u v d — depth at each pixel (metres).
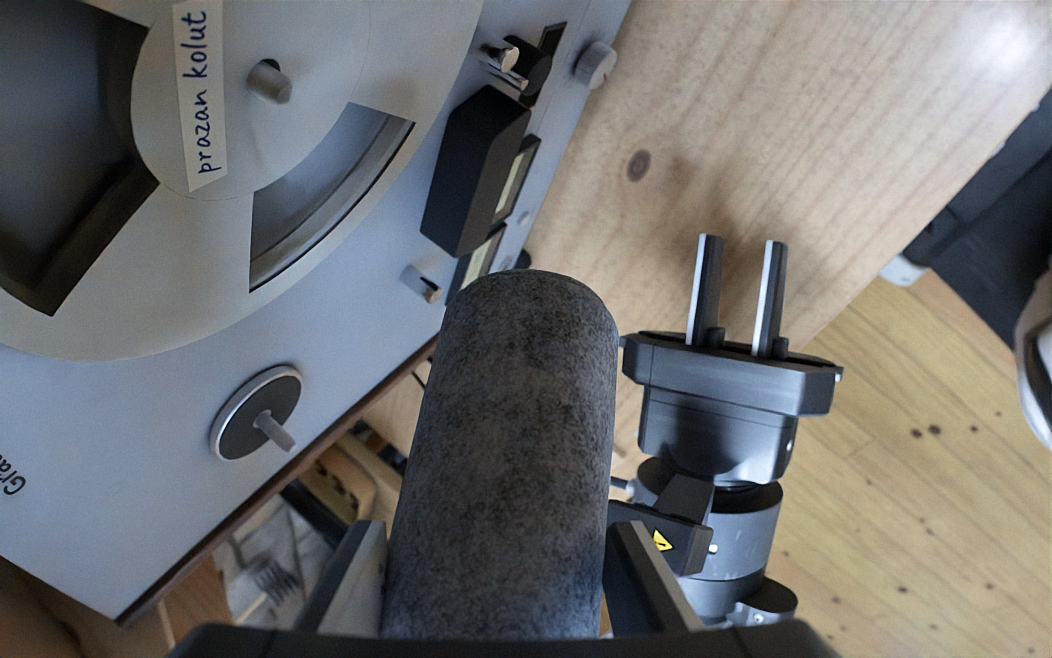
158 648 0.281
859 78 0.293
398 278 0.325
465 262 0.386
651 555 0.119
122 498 0.208
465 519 0.128
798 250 0.378
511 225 0.440
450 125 0.253
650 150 0.400
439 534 0.127
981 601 1.310
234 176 0.138
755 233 0.390
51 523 0.172
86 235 0.117
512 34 0.247
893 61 0.276
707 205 0.399
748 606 0.285
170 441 0.219
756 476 0.279
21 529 0.157
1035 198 0.679
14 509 0.150
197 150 0.121
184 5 0.092
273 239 0.202
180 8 0.092
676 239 0.430
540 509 0.131
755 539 0.283
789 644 0.070
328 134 0.190
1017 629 1.276
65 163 0.108
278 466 0.344
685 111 0.369
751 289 0.416
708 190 0.392
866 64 0.286
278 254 0.196
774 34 0.307
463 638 0.113
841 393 1.258
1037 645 1.257
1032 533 1.114
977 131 0.268
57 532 0.178
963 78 0.258
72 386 0.150
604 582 0.136
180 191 0.124
